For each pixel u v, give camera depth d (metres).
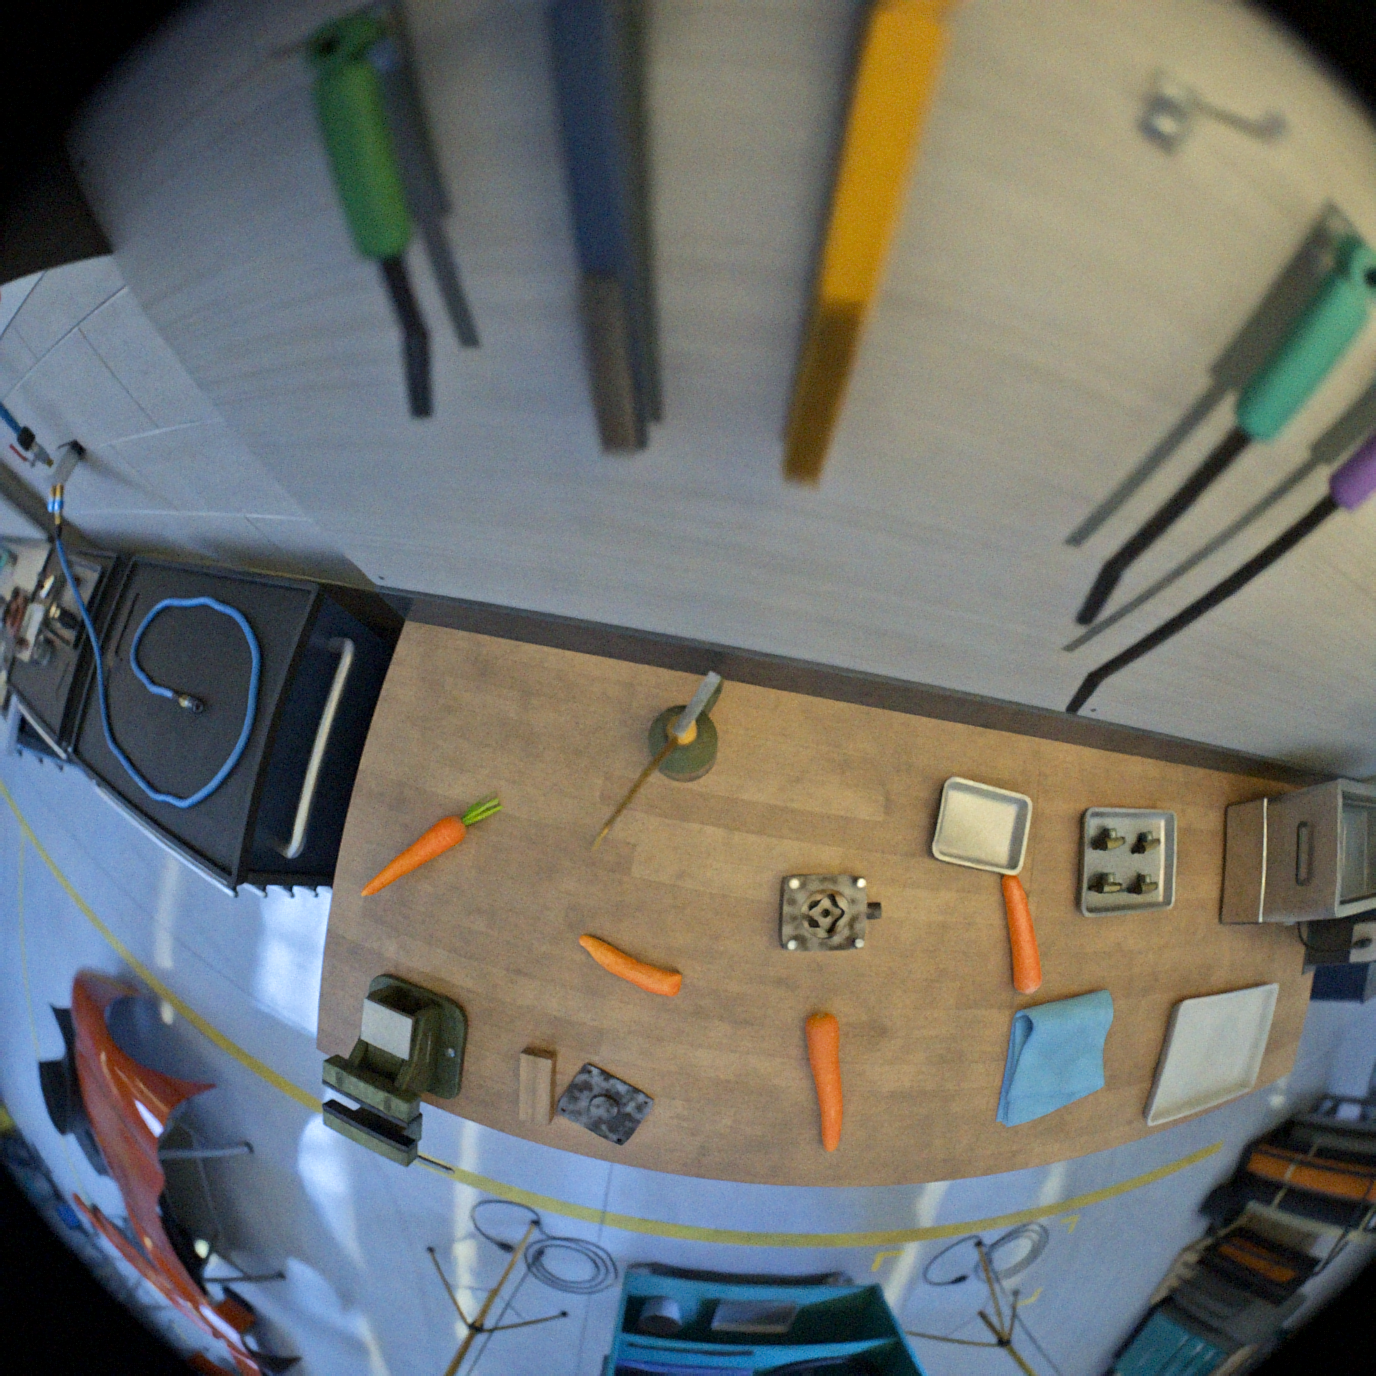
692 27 0.090
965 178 0.133
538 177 0.157
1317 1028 1.185
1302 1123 0.879
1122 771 0.701
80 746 0.538
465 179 0.154
